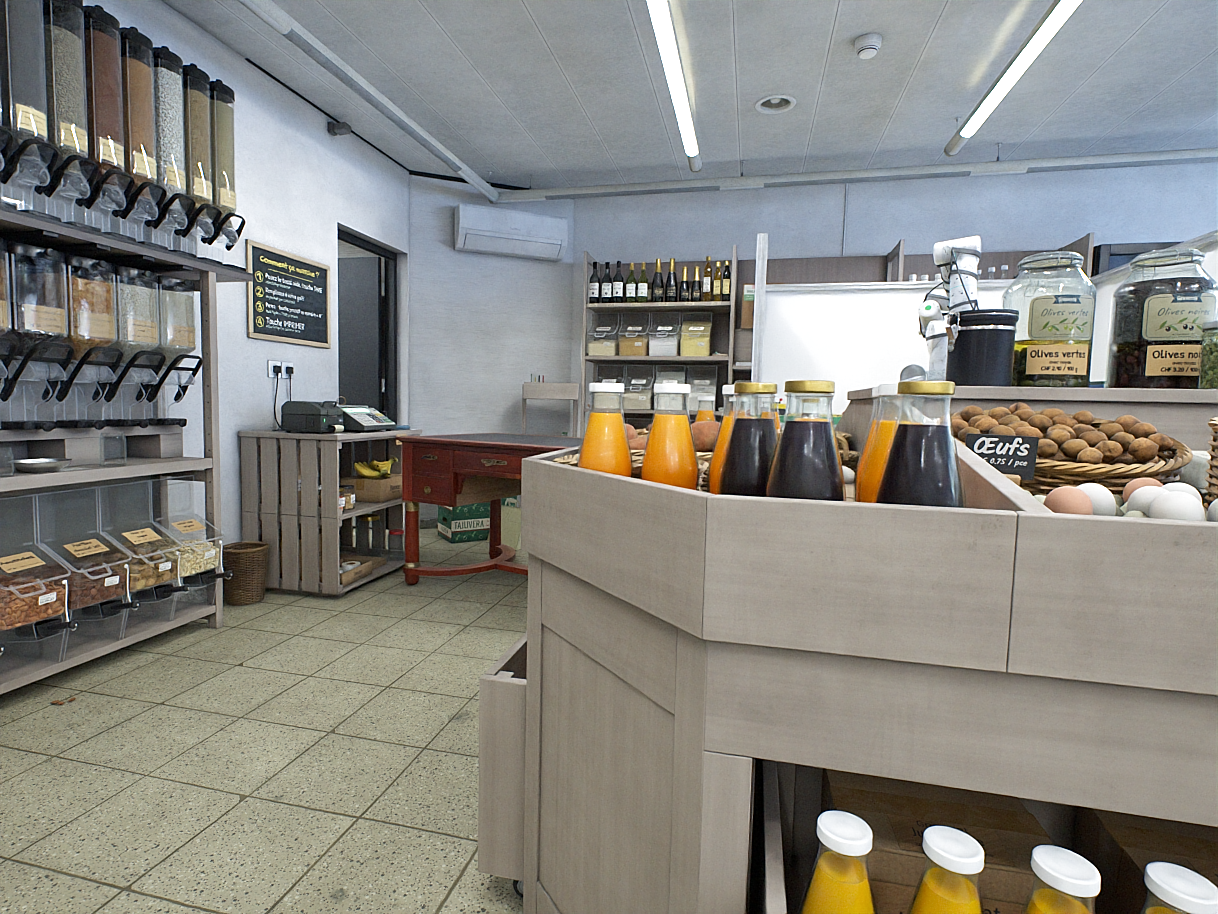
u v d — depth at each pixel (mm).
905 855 724
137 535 2247
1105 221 4073
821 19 2592
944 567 592
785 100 3353
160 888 1214
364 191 3934
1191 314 1244
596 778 873
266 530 3030
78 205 2075
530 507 1000
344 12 2617
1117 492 848
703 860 679
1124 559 557
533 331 4848
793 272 4509
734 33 2703
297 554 2999
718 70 3003
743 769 662
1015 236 4199
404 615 2775
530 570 1032
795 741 647
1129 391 1116
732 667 658
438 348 4592
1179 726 566
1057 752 591
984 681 602
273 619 2689
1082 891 572
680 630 700
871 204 4394
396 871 1271
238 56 2954
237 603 2848
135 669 2173
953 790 843
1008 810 801
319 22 2691
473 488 3138
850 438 1588
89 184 2057
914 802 813
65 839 1341
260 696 1998
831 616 619
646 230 4774
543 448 2694
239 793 1509
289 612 2781
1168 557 549
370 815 1440
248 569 2842
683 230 4709
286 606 2859
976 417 1031
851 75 3022
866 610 611
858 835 630
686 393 896
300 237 3400
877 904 730
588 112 3468
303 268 3420
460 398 4679
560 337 4933
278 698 1987
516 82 3159
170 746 1703
